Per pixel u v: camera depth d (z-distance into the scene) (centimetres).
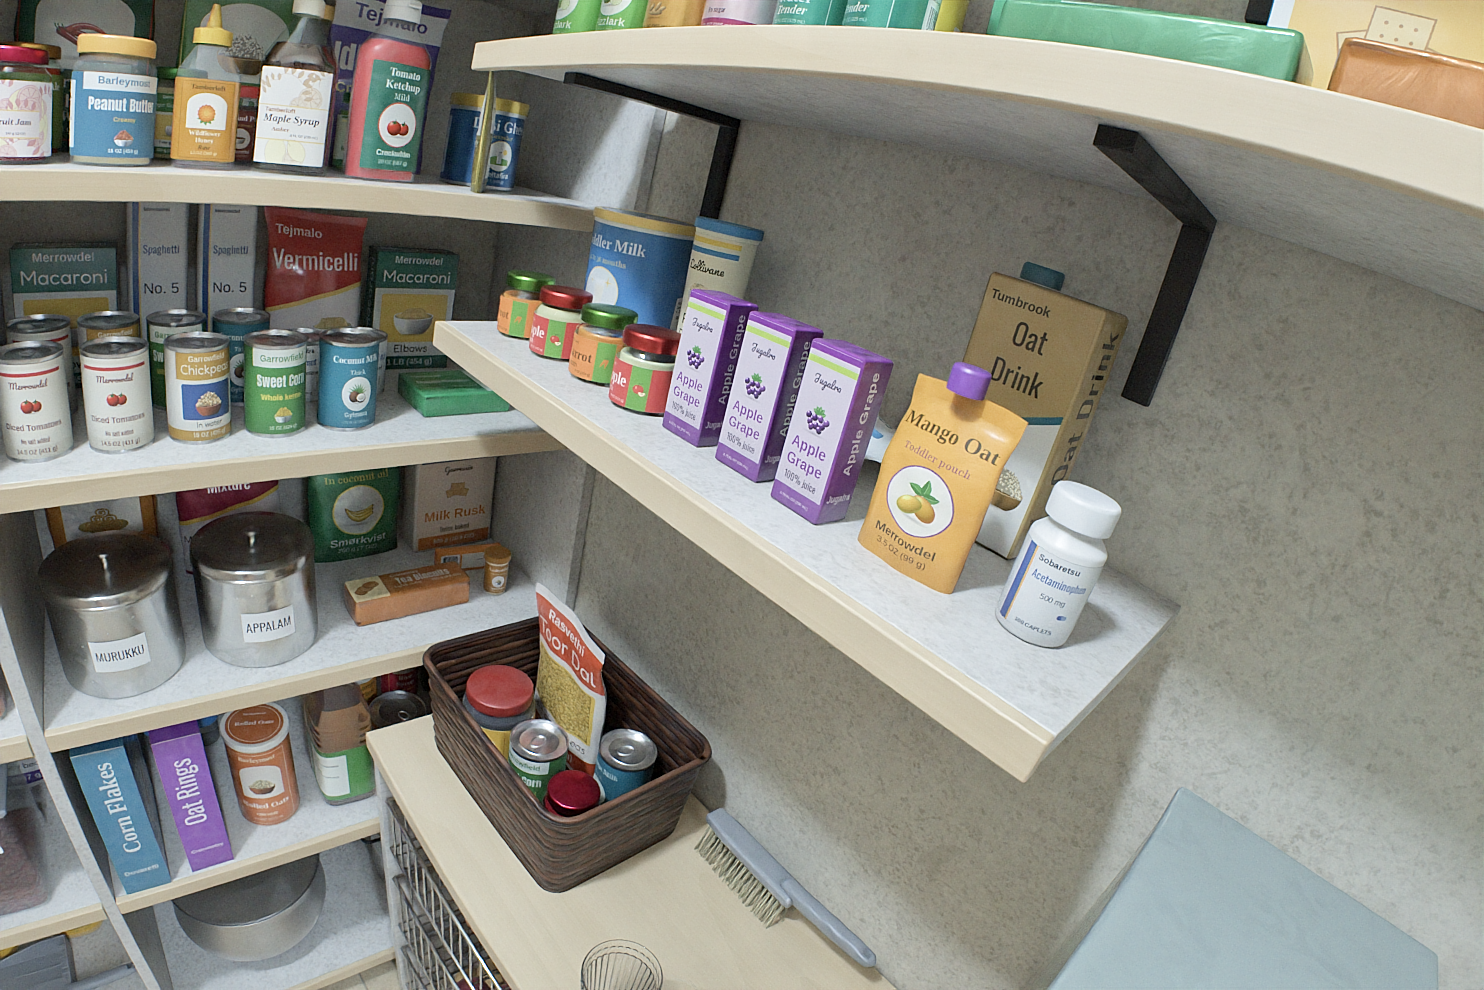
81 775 69.7
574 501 107.9
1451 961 36.2
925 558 43.8
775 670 84.9
